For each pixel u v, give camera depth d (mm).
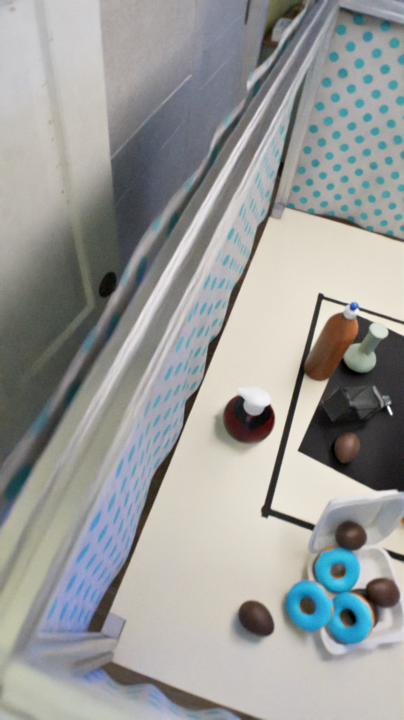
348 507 842
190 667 792
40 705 207
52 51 546
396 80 1129
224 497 978
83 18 560
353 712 759
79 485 264
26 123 575
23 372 869
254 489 993
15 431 923
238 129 504
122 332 329
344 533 839
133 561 892
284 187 1472
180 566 893
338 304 1323
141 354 319
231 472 1011
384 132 1261
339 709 762
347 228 1528
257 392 940
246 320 1264
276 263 1403
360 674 797
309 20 769
